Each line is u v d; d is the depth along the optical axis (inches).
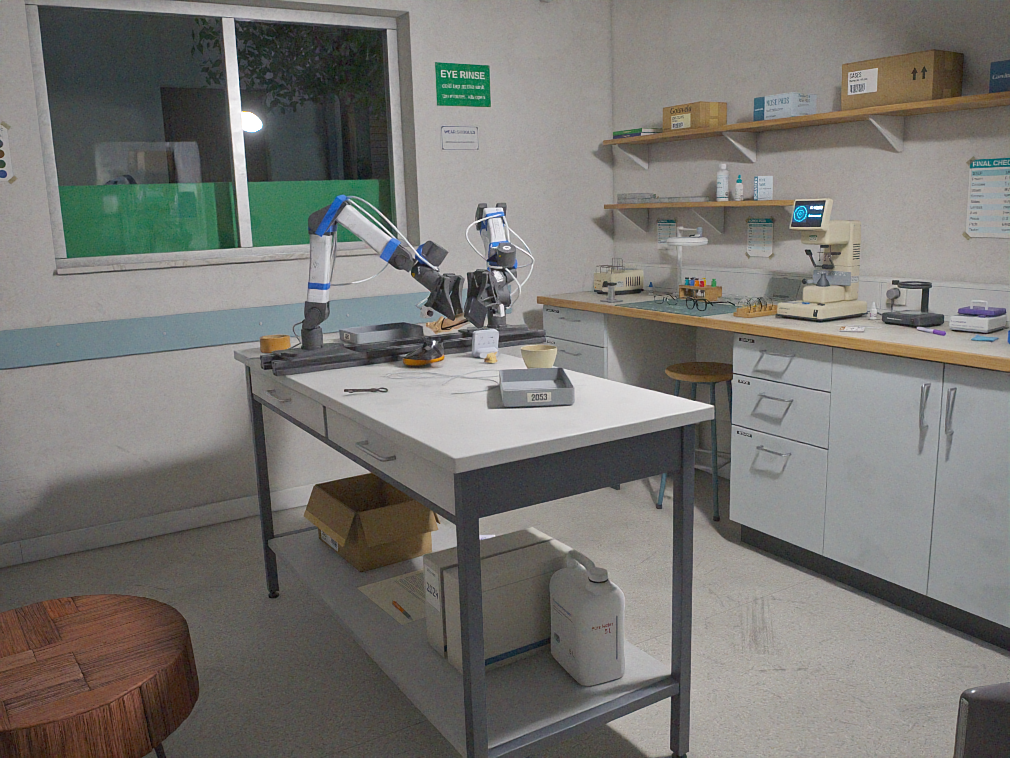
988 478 96.83
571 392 77.06
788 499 122.87
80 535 139.78
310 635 110.27
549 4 170.36
